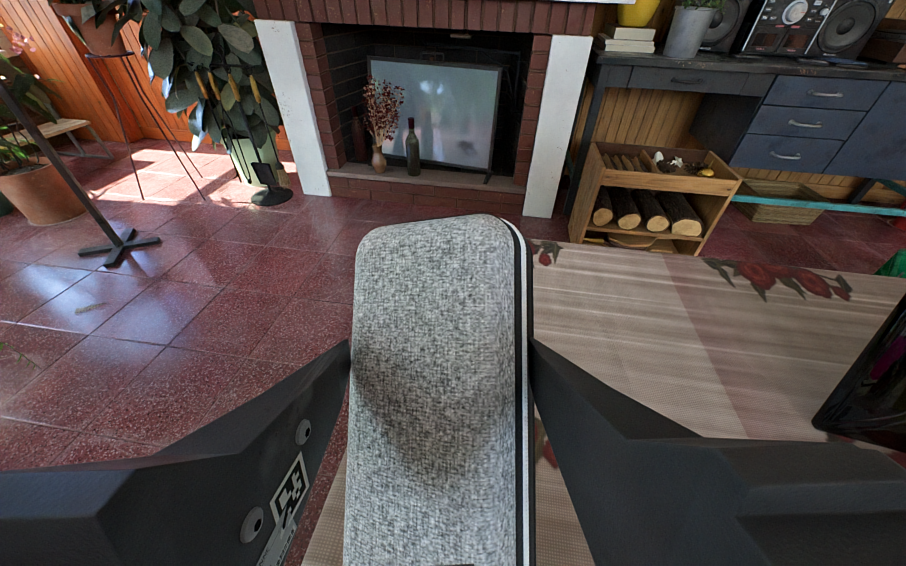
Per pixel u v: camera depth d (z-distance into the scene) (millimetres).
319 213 1893
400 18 1437
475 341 101
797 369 282
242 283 1448
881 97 1401
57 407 1018
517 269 112
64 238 1651
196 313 1314
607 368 278
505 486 101
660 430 73
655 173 1334
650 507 64
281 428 78
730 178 1346
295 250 1632
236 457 64
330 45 1686
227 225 1777
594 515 83
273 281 1463
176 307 1334
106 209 1860
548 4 1338
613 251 392
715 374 276
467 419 99
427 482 103
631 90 2002
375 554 109
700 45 1554
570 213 1937
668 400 258
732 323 319
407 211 1936
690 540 55
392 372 112
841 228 1933
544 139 1653
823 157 1571
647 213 1487
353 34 1812
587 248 395
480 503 97
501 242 107
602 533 80
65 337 1211
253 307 1346
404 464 107
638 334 306
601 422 78
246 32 1522
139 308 1324
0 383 1071
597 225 1518
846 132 1496
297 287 1439
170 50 1475
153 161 2343
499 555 97
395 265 116
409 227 118
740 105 1610
